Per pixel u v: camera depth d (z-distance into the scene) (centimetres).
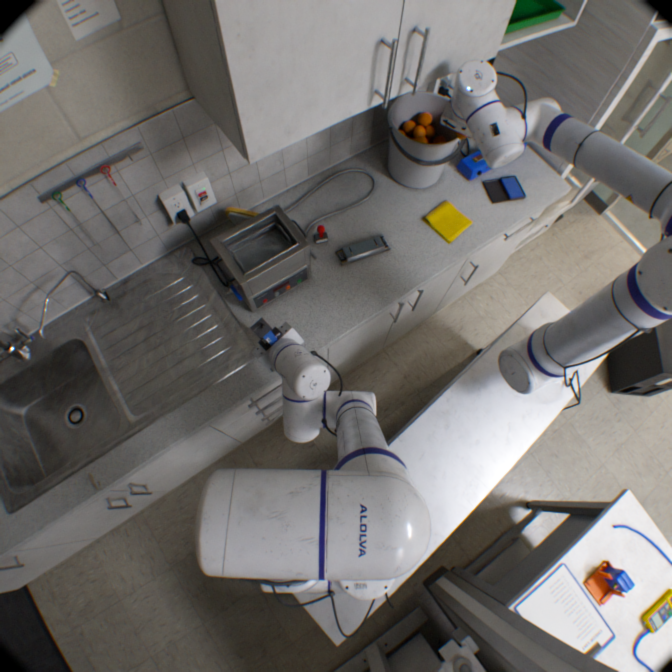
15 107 72.3
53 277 114.9
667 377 183.3
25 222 94.8
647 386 199.5
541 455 206.2
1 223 90.3
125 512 162.9
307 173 149.7
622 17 101.6
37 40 64.4
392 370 220.0
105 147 93.4
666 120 191.2
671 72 134.3
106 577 178.3
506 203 151.0
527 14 111.8
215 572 44.8
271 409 169.7
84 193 99.8
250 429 176.2
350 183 151.5
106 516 150.1
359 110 93.2
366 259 140.0
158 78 88.2
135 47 78.9
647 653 108.6
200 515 44.3
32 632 165.5
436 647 173.3
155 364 124.6
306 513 44.8
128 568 180.4
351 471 51.3
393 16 75.0
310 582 86.0
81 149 90.4
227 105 76.7
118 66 80.1
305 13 64.3
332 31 70.5
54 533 127.6
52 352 124.7
